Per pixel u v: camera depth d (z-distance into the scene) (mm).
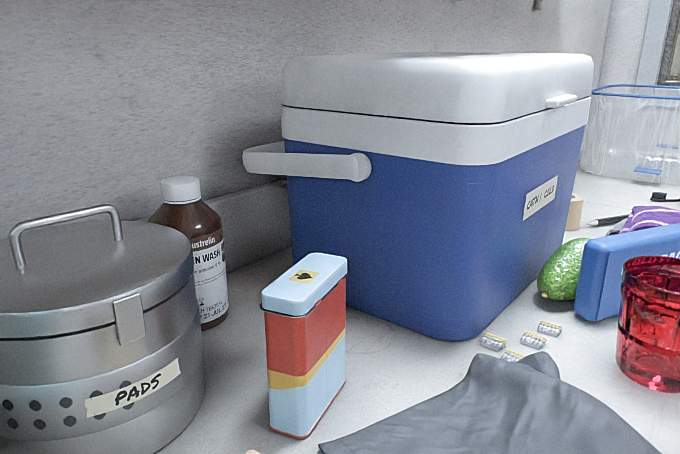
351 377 470
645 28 1938
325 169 534
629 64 2000
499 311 572
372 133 501
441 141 458
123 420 356
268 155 583
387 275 542
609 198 1002
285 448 389
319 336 394
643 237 550
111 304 330
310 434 402
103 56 516
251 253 707
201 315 535
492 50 1227
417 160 480
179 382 389
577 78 605
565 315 576
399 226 514
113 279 348
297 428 394
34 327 315
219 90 635
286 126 570
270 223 724
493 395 427
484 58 498
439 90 448
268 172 590
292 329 366
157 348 364
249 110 679
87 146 522
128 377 350
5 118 460
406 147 481
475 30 1137
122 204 566
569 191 692
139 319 342
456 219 476
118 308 330
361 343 523
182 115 601
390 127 487
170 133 594
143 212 588
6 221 478
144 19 542
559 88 558
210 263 526
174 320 376
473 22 1122
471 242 483
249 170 611
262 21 665
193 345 405
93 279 347
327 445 384
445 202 475
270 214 720
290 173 569
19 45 457
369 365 488
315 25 743
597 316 550
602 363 490
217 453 384
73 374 332
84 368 333
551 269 584
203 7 594
